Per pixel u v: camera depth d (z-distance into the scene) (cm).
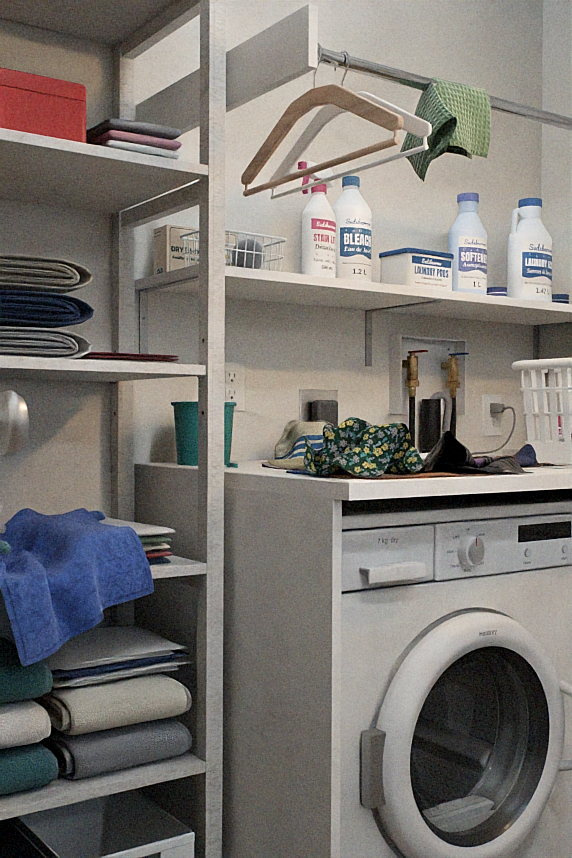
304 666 155.9
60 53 196.2
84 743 161.9
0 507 153.2
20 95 155.2
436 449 167.5
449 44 258.4
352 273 220.0
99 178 172.8
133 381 206.1
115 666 170.1
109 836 197.6
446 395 249.3
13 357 150.8
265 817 165.0
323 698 151.7
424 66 253.3
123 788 161.8
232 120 219.7
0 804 151.7
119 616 200.7
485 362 267.2
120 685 168.5
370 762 154.8
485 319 263.2
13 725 153.2
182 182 175.3
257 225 223.8
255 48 167.8
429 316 255.0
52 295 157.2
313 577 153.9
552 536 183.1
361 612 157.1
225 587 175.8
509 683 182.8
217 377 171.5
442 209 257.4
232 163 219.8
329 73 235.4
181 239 201.1
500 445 270.9
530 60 276.7
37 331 158.8
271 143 172.5
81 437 199.4
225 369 218.5
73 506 198.6
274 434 227.0
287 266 228.8
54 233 195.8
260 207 224.3
